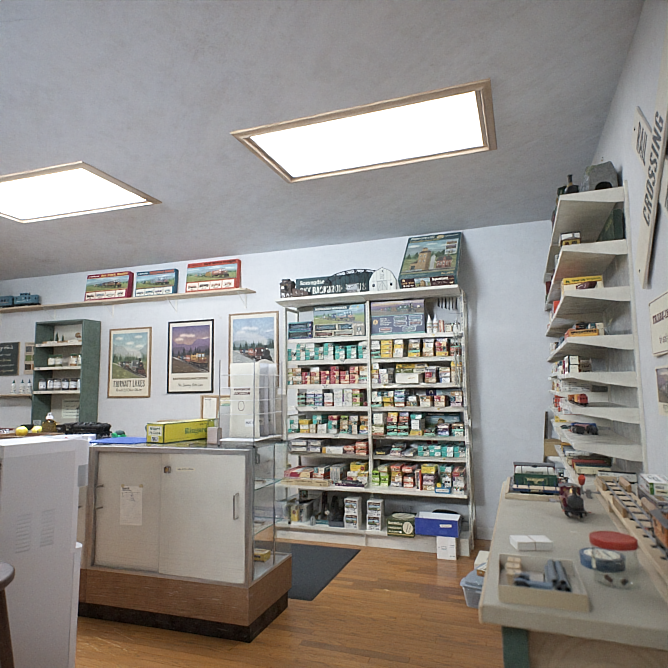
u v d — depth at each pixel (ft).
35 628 6.993
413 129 9.101
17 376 20.390
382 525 13.591
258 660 8.022
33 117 8.647
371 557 12.655
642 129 6.327
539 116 8.784
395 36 6.733
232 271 17.179
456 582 11.025
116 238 15.434
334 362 15.039
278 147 9.700
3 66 7.325
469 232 14.944
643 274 6.367
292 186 11.594
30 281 20.606
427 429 13.821
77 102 8.199
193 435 10.452
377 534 13.406
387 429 14.175
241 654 8.209
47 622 7.110
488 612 3.140
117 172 10.785
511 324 14.332
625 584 3.405
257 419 9.366
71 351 19.499
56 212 13.141
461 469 13.452
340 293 15.191
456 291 13.602
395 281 13.994
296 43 6.838
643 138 6.292
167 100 8.139
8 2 6.153
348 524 13.721
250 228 14.587
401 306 14.532
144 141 9.458
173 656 8.204
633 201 7.110
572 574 3.634
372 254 15.886
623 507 4.628
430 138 9.440
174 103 8.223
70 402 19.286
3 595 5.155
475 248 14.846
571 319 9.973
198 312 17.848
